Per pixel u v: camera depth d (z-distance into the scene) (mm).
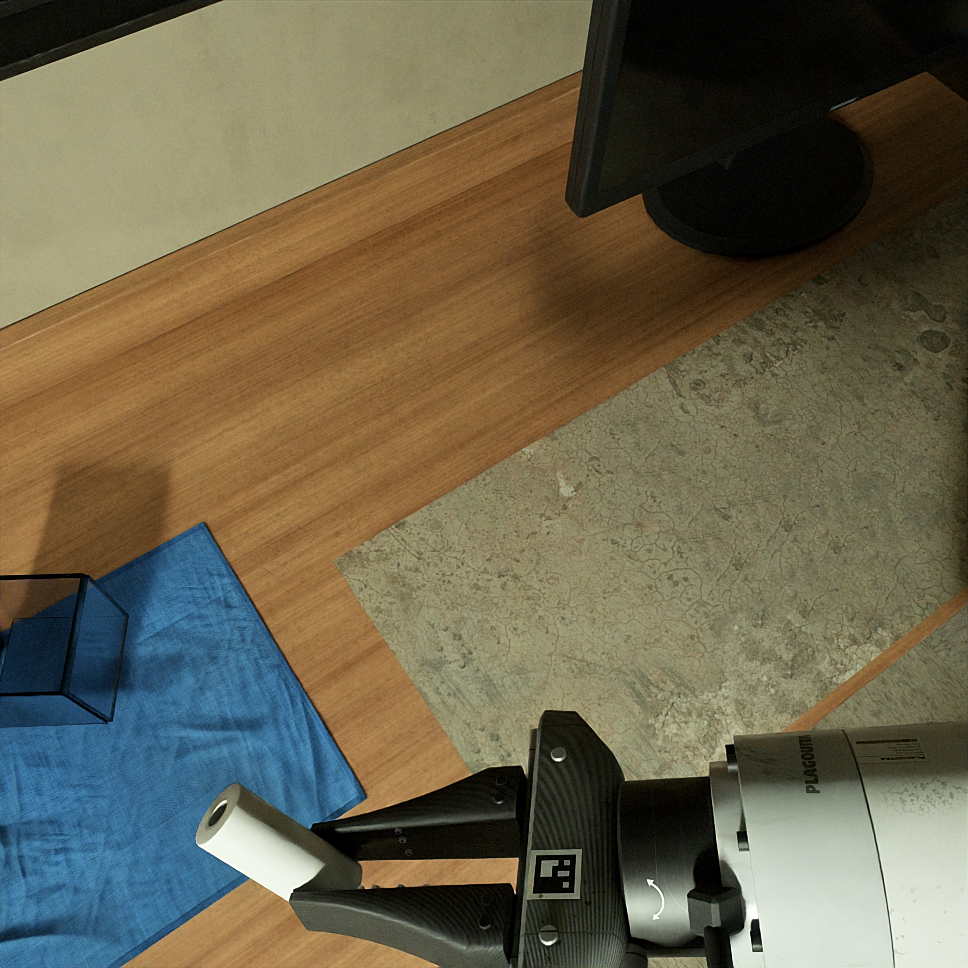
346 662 600
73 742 568
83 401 691
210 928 522
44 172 577
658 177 647
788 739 274
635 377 718
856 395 715
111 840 542
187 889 530
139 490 656
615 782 296
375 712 584
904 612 628
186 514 648
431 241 779
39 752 565
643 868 263
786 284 769
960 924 230
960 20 691
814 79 651
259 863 295
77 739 569
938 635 1425
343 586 625
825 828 244
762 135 675
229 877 534
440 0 656
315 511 652
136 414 687
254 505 653
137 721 576
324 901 293
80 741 569
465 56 712
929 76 905
